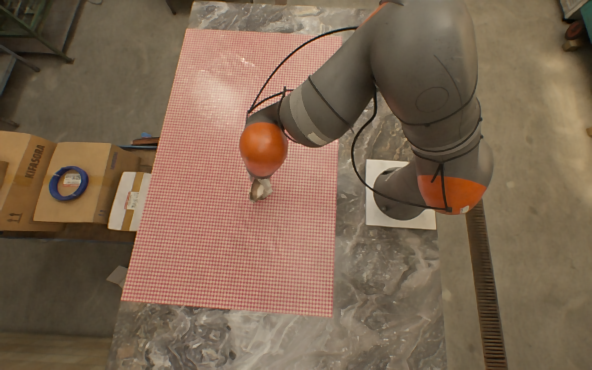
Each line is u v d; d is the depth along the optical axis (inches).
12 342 57.40
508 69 83.07
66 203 46.46
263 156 20.21
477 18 88.88
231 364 32.86
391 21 11.66
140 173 50.78
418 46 10.34
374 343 33.39
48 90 82.17
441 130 13.99
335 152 40.72
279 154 20.66
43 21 75.71
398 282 35.40
